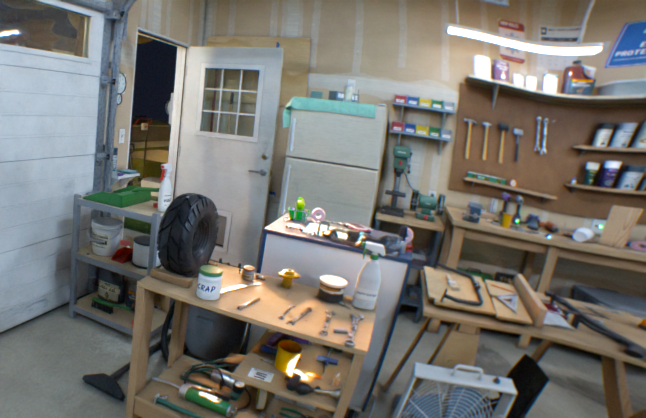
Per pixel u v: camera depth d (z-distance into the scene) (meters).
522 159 2.567
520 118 2.538
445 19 2.858
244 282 1.764
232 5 3.979
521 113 2.525
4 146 2.352
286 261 1.953
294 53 3.688
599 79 2.135
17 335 2.561
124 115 3.323
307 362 1.584
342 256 1.798
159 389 1.847
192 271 1.731
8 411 1.858
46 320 2.789
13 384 2.073
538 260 2.512
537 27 2.315
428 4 2.926
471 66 2.788
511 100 2.574
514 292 1.498
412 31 3.062
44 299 2.830
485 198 2.845
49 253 2.806
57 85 2.608
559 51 1.971
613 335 1.098
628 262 1.853
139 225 4.985
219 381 1.848
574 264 2.317
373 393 2.049
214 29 4.121
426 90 3.072
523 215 2.608
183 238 1.638
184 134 4.118
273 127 3.583
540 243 2.148
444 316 1.422
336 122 2.910
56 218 2.806
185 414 1.678
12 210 2.481
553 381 1.809
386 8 3.161
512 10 2.422
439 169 3.084
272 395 1.813
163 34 3.586
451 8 2.801
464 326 1.365
